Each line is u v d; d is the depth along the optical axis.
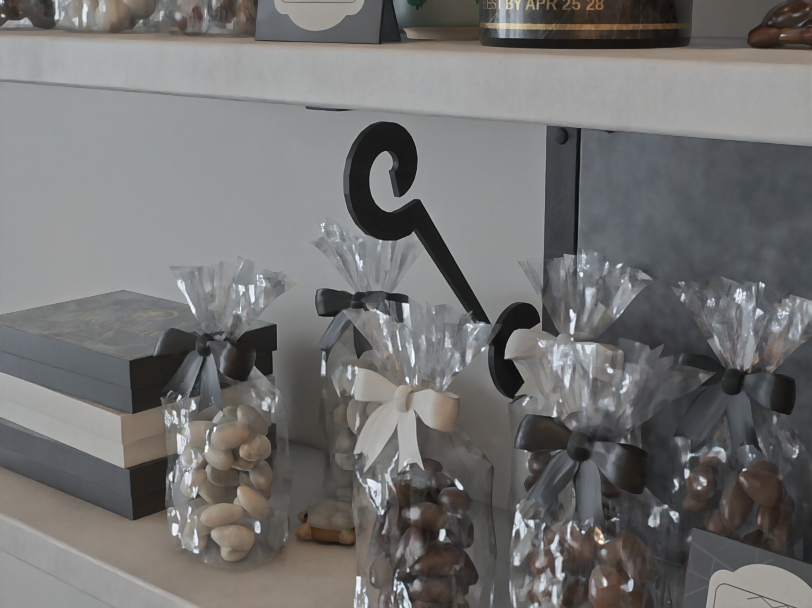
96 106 1.067
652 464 0.751
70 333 0.855
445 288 0.845
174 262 1.031
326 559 0.763
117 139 1.055
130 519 0.821
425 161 0.838
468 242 0.825
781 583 0.513
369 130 0.641
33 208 1.154
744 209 0.686
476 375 0.839
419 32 0.652
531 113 0.502
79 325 0.876
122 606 0.752
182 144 1.000
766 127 0.439
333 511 0.786
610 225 0.744
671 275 0.722
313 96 0.580
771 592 0.516
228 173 0.970
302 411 0.958
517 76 0.504
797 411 0.685
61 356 0.837
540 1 0.541
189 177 1.001
